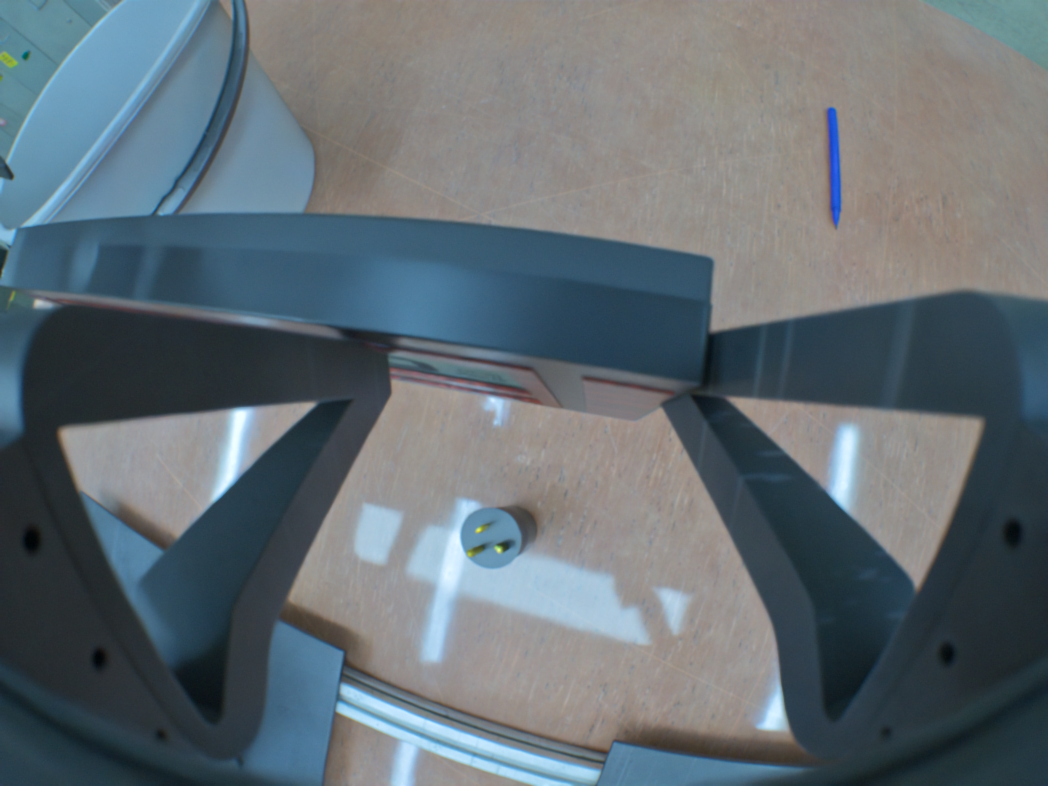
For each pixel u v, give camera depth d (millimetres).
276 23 554
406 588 381
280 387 61
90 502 414
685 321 70
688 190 403
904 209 368
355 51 504
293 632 352
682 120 417
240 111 323
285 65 524
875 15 410
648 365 70
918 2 405
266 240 80
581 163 424
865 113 390
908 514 326
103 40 299
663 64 432
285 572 61
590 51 448
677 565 353
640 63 436
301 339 66
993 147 359
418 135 458
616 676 344
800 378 52
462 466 392
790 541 57
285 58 528
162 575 51
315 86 502
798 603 52
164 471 441
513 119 444
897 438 339
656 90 427
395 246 76
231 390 50
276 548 59
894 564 52
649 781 290
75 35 649
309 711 338
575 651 353
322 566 395
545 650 356
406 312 75
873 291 362
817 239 378
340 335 85
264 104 354
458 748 324
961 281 348
